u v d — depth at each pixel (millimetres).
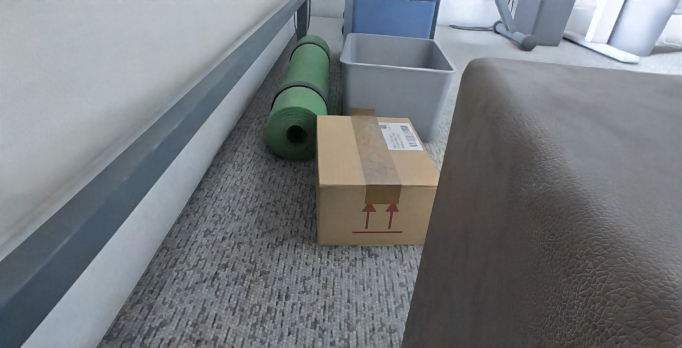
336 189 472
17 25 278
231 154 717
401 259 508
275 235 530
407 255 515
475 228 164
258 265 479
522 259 112
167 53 516
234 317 410
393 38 980
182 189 556
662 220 88
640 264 76
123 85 415
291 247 512
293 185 642
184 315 407
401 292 459
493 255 138
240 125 830
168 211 512
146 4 454
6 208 276
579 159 113
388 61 1007
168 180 507
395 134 605
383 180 482
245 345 383
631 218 88
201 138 622
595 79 195
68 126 334
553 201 102
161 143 338
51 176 317
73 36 334
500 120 152
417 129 800
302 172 680
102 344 372
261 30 779
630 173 108
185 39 572
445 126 909
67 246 224
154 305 415
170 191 515
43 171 309
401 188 481
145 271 456
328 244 518
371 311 431
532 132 132
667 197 98
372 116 660
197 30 617
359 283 466
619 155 118
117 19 397
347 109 784
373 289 460
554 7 1798
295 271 475
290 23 1563
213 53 701
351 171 497
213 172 658
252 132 805
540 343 96
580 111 150
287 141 685
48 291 211
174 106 407
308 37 1133
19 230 285
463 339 163
